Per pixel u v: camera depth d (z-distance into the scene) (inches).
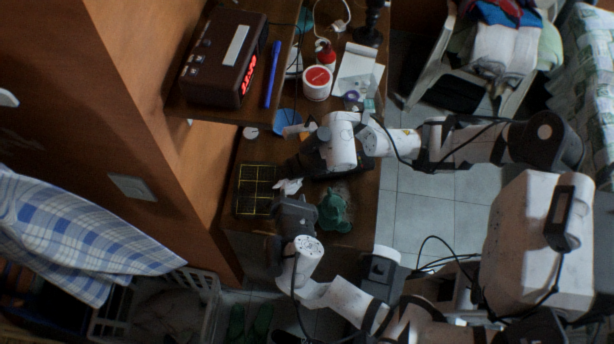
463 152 35.63
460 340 26.54
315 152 36.59
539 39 68.64
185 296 70.31
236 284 71.77
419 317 29.75
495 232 29.03
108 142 27.87
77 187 38.32
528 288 24.03
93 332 63.00
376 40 55.94
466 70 72.79
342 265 53.69
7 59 20.08
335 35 57.01
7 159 34.89
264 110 26.78
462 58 74.65
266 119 26.48
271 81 27.37
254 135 48.59
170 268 38.34
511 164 88.09
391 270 69.79
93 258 27.98
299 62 52.55
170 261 36.69
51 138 28.83
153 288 74.99
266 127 26.73
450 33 72.00
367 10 52.41
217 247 49.47
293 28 30.03
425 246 79.74
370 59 54.90
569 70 72.46
